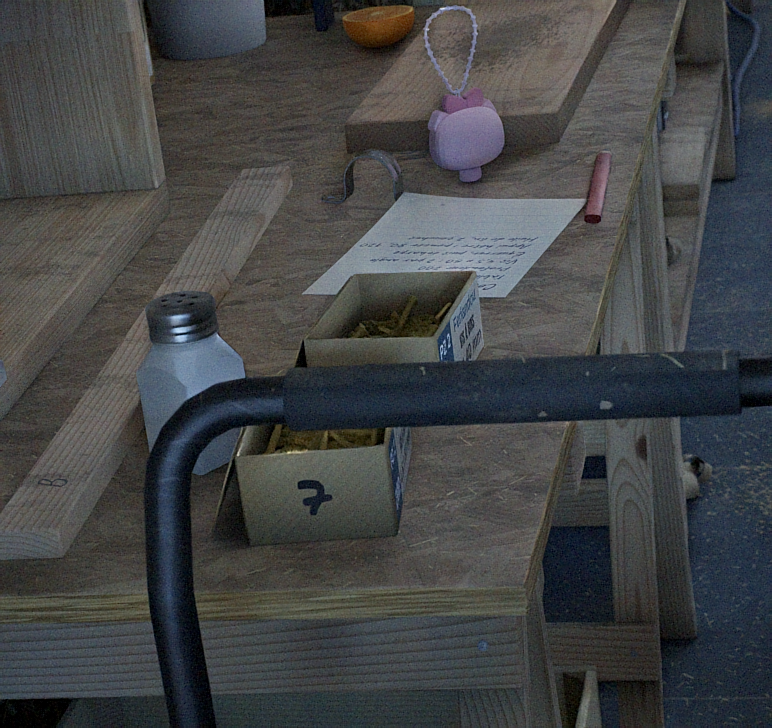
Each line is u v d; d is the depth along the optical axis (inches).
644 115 73.17
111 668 53.20
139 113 67.12
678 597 98.69
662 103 141.51
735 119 176.14
